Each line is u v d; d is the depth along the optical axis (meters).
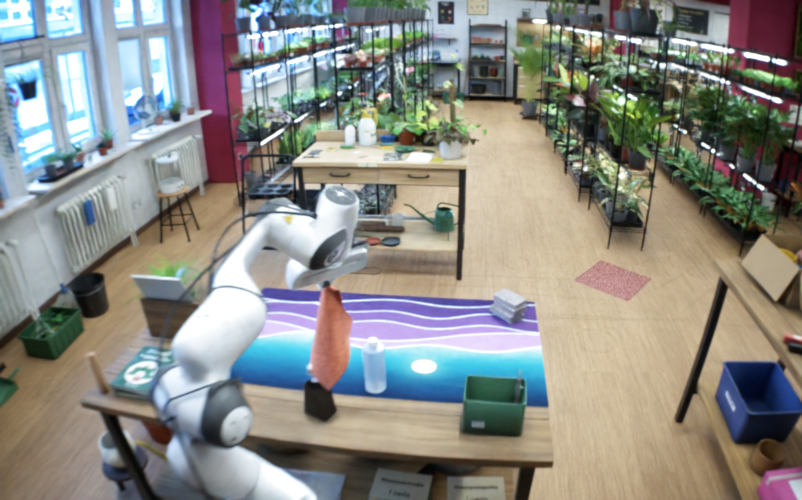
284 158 6.213
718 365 2.747
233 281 0.894
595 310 3.373
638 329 3.145
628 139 4.098
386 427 1.447
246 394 1.571
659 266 3.919
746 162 3.983
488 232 4.564
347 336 1.384
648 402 2.526
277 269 3.996
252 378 1.641
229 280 0.895
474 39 10.391
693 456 2.146
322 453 2.057
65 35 3.517
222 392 0.794
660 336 3.060
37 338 2.791
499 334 1.854
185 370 0.808
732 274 1.916
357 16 3.820
